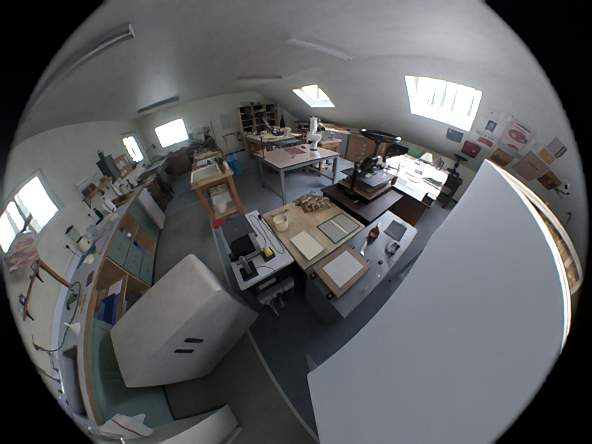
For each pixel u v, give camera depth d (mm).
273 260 870
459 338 85
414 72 1063
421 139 2497
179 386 666
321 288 727
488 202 207
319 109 4132
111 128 1441
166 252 1825
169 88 1617
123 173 1901
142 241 1653
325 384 248
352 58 1330
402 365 135
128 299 1089
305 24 672
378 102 2279
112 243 895
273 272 826
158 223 2095
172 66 928
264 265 845
